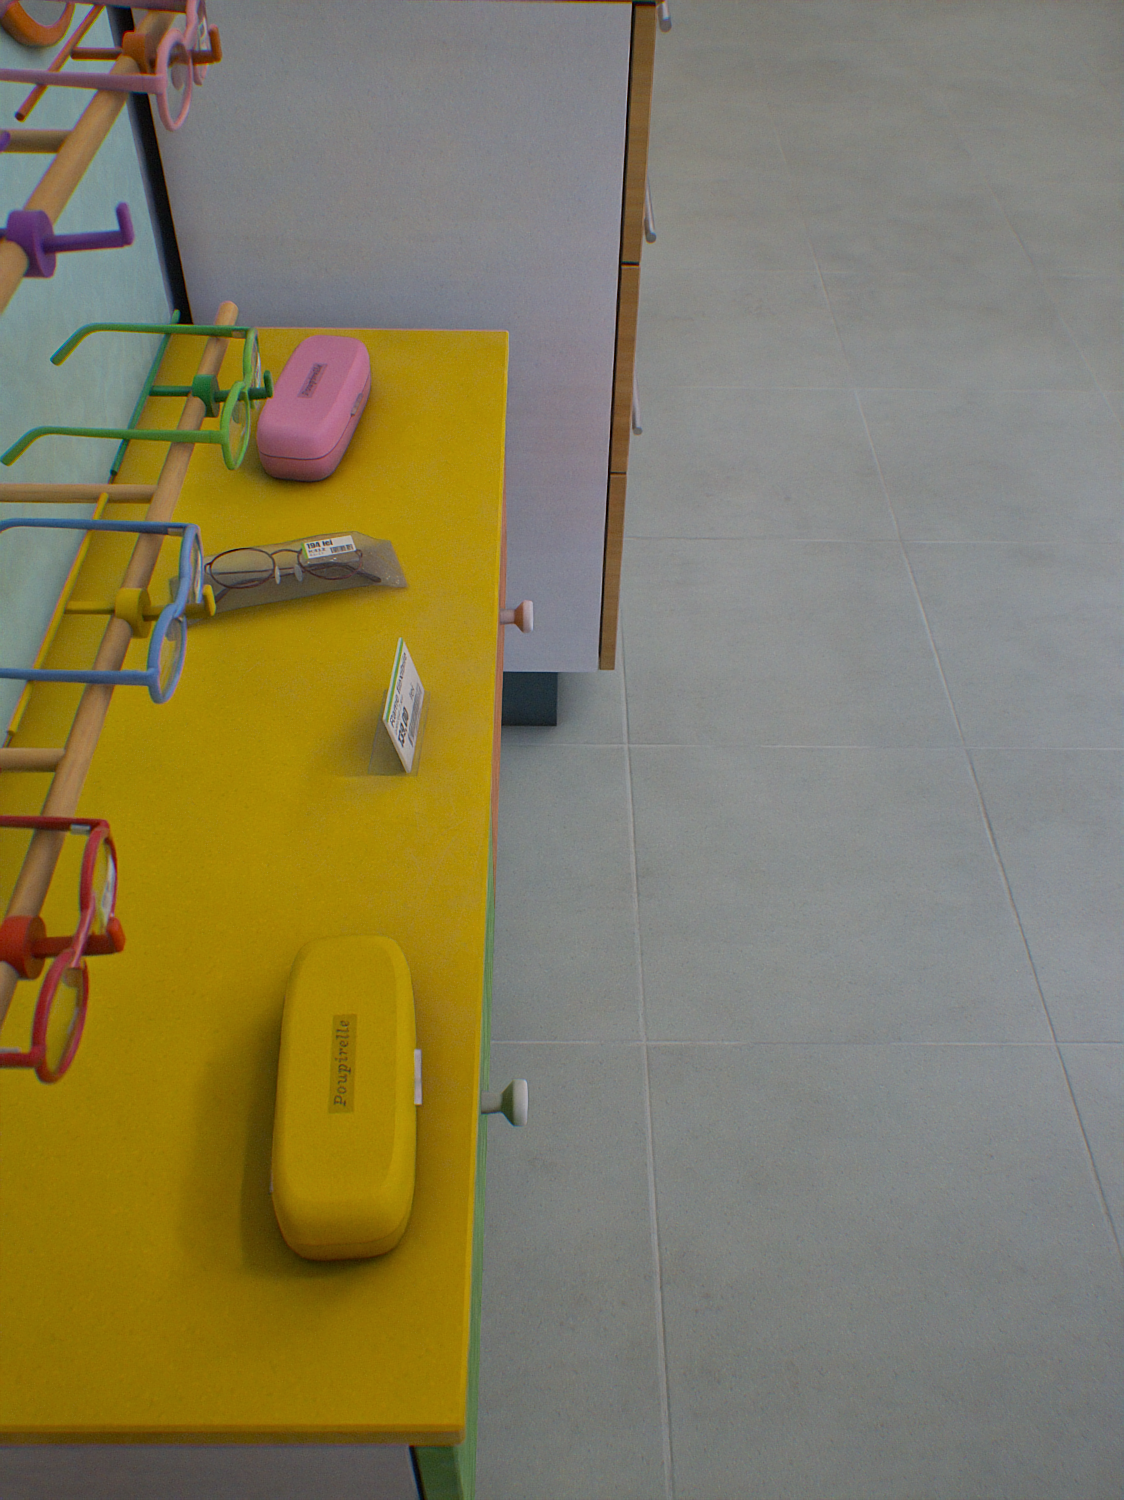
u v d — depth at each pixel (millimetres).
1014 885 1428
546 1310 1105
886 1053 1281
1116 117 2951
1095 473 1976
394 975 630
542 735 1573
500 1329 1093
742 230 2523
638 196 1127
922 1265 1137
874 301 2336
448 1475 580
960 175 2718
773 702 1620
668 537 1848
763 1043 1287
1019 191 2669
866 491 1933
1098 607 1758
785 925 1386
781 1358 1081
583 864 1438
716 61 3149
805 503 1910
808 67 3133
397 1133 574
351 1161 564
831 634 1710
